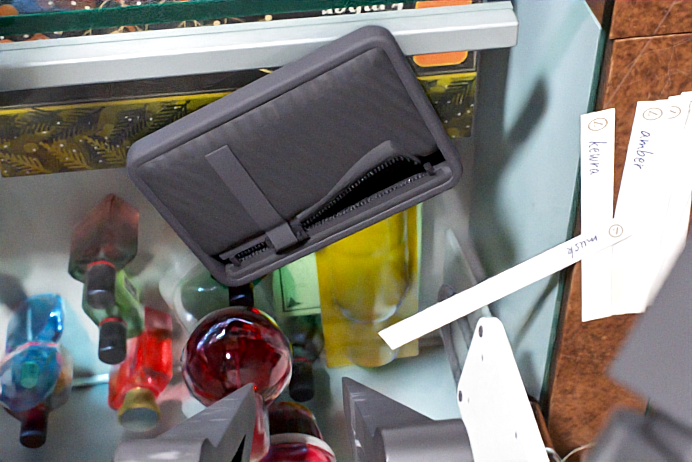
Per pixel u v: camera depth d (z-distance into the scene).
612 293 0.607
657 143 0.536
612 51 0.498
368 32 0.461
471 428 0.615
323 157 0.491
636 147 0.537
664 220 0.573
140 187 0.492
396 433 0.233
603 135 0.528
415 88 0.477
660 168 0.548
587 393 0.669
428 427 0.235
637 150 0.539
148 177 0.487
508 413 0.554
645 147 0.538
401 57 0.466
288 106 0.471
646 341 0.091
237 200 0.500
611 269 0.593
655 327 0.091
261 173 0.492
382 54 0.462
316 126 0.478
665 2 0.483
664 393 0.088
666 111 0.523
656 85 0.514
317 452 0.594
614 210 0.566
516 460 0.541
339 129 0.481
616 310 0.618
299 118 0.474
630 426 0.093
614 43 0.495
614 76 0.507
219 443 0.251
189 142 0.479
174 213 0.504
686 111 0.524
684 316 0.089
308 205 0.510
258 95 0.468
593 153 0.535
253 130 0.476
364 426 0.262
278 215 0.509
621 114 0.523
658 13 0.487
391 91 0.474
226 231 0.513
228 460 0.262
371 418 0.263
